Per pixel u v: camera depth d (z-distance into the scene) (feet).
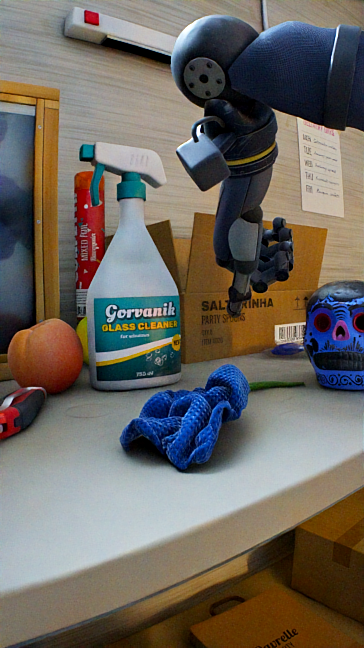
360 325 1.635
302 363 1.910
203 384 1.559
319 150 3.919
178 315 1.572
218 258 1.327
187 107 3.013
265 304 2.272
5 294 1.761
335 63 0.763
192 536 0.593
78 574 0.489
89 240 2.171
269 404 1.260
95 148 1.438
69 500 0.682
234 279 1.306
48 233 1.785
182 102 2.985
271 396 1.352
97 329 1.449
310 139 3.836
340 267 4.160
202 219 1.911
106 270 1.464
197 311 2.013
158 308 1.504
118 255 1.472
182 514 0.637
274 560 3.815
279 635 2.548
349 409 1.160
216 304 2.077
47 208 1.775
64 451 0.910
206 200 3.145
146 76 2.799
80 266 2.188
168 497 0.696
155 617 3.023
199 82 0.909
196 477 0.774
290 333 2.400
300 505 0.737
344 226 4.188
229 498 0.686
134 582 0.537
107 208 2.689
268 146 1.050
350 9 4.339
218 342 2.092
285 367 1.832
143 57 2.776
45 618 0.462
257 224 1.183
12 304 1.780
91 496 0.699
